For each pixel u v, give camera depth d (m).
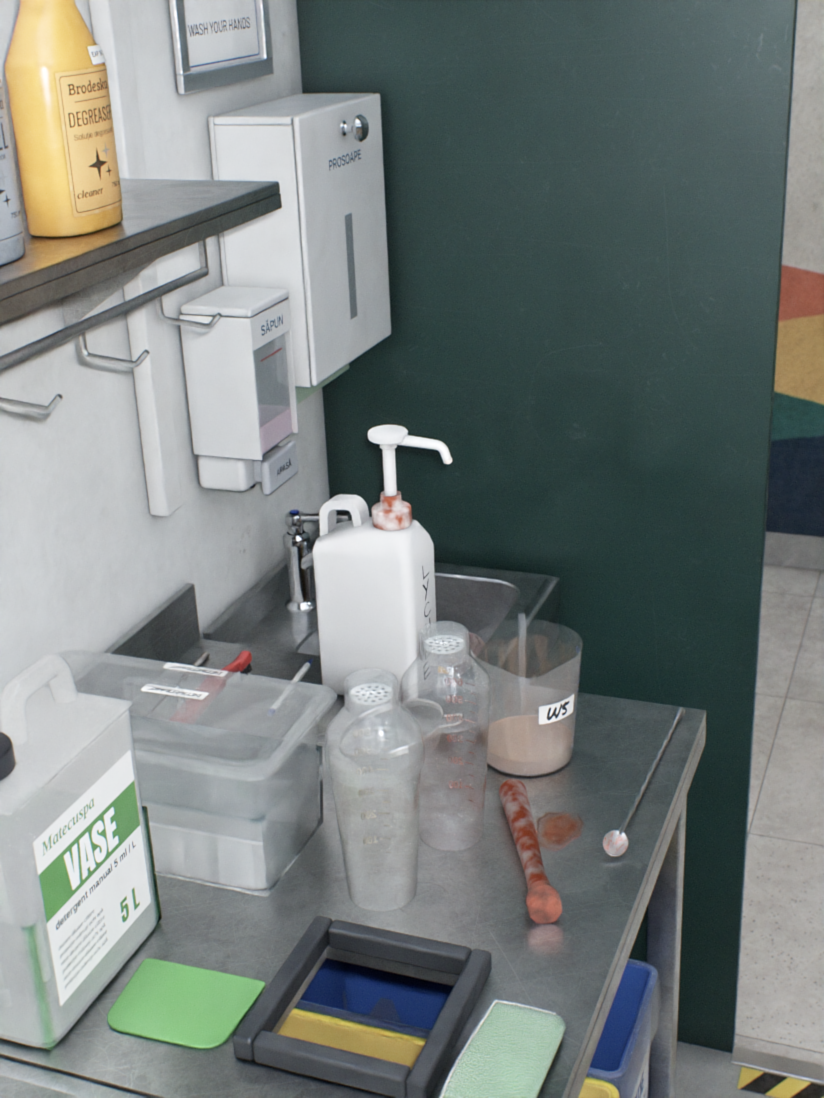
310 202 1.786
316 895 1.358
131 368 1.669
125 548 1.698
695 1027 2.394
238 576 1.984
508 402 2.084
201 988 1.239
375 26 1.944
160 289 1.322
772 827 2.982
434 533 2.212
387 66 1.959
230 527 1.946
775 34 1.770
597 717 1.645
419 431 2.154
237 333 1.732
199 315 1.806
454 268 2.035
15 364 1.462
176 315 1.753
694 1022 2.391
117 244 1.181
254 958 1.277
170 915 1.339
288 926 1.317
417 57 1.939
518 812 1.427
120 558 1.690
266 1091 1.128
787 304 3.882
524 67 1.894
